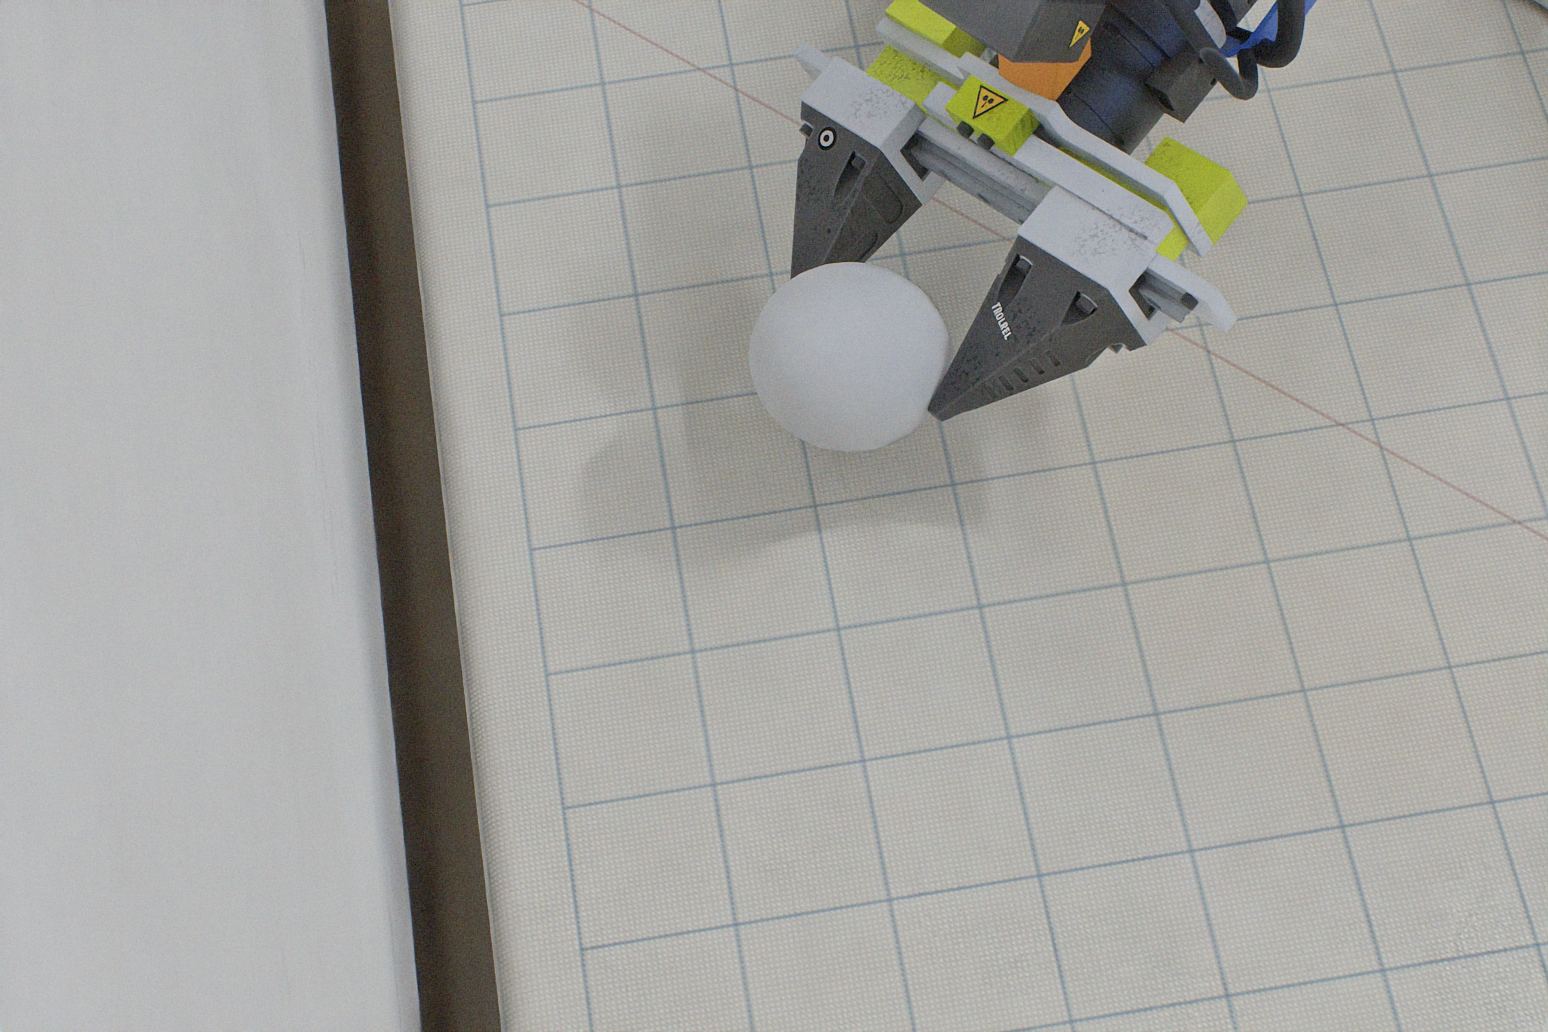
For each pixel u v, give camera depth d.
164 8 0.727
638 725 0.977
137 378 0.602
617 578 1.007
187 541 0.635
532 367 1.055
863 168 0.981
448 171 1.104
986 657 0.986
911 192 0.999
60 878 0.457
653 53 1.131
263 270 0.854
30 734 0.451
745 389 1.047
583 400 1.047
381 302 1.279
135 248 0.625
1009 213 0.962
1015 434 1.032
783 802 0.960
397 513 1.195
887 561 1.007
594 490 1.027
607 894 0.945
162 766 0.562
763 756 0.969
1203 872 0.941
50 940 0.443
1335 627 0.987
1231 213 0.950
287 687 0.765
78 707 0.491
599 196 1.095
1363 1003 0.916
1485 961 0.922
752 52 1.129
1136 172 0.924
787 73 1.123
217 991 0.586
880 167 0.982
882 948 0.932
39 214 0.522
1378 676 0.976
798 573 1.006
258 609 0.732
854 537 1.013
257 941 0.648
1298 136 1.098
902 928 0.935
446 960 1.108
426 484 1.385
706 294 1.069
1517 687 0.972
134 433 0.588
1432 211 1.077
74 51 0.586
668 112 1.115
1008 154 0.948
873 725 0.974
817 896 0.942
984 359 0.937
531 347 1.060
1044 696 0.977
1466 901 0.933
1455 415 1.030
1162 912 0.935
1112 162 0.930
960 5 0.889
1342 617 0.989
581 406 1.046
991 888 0.941
